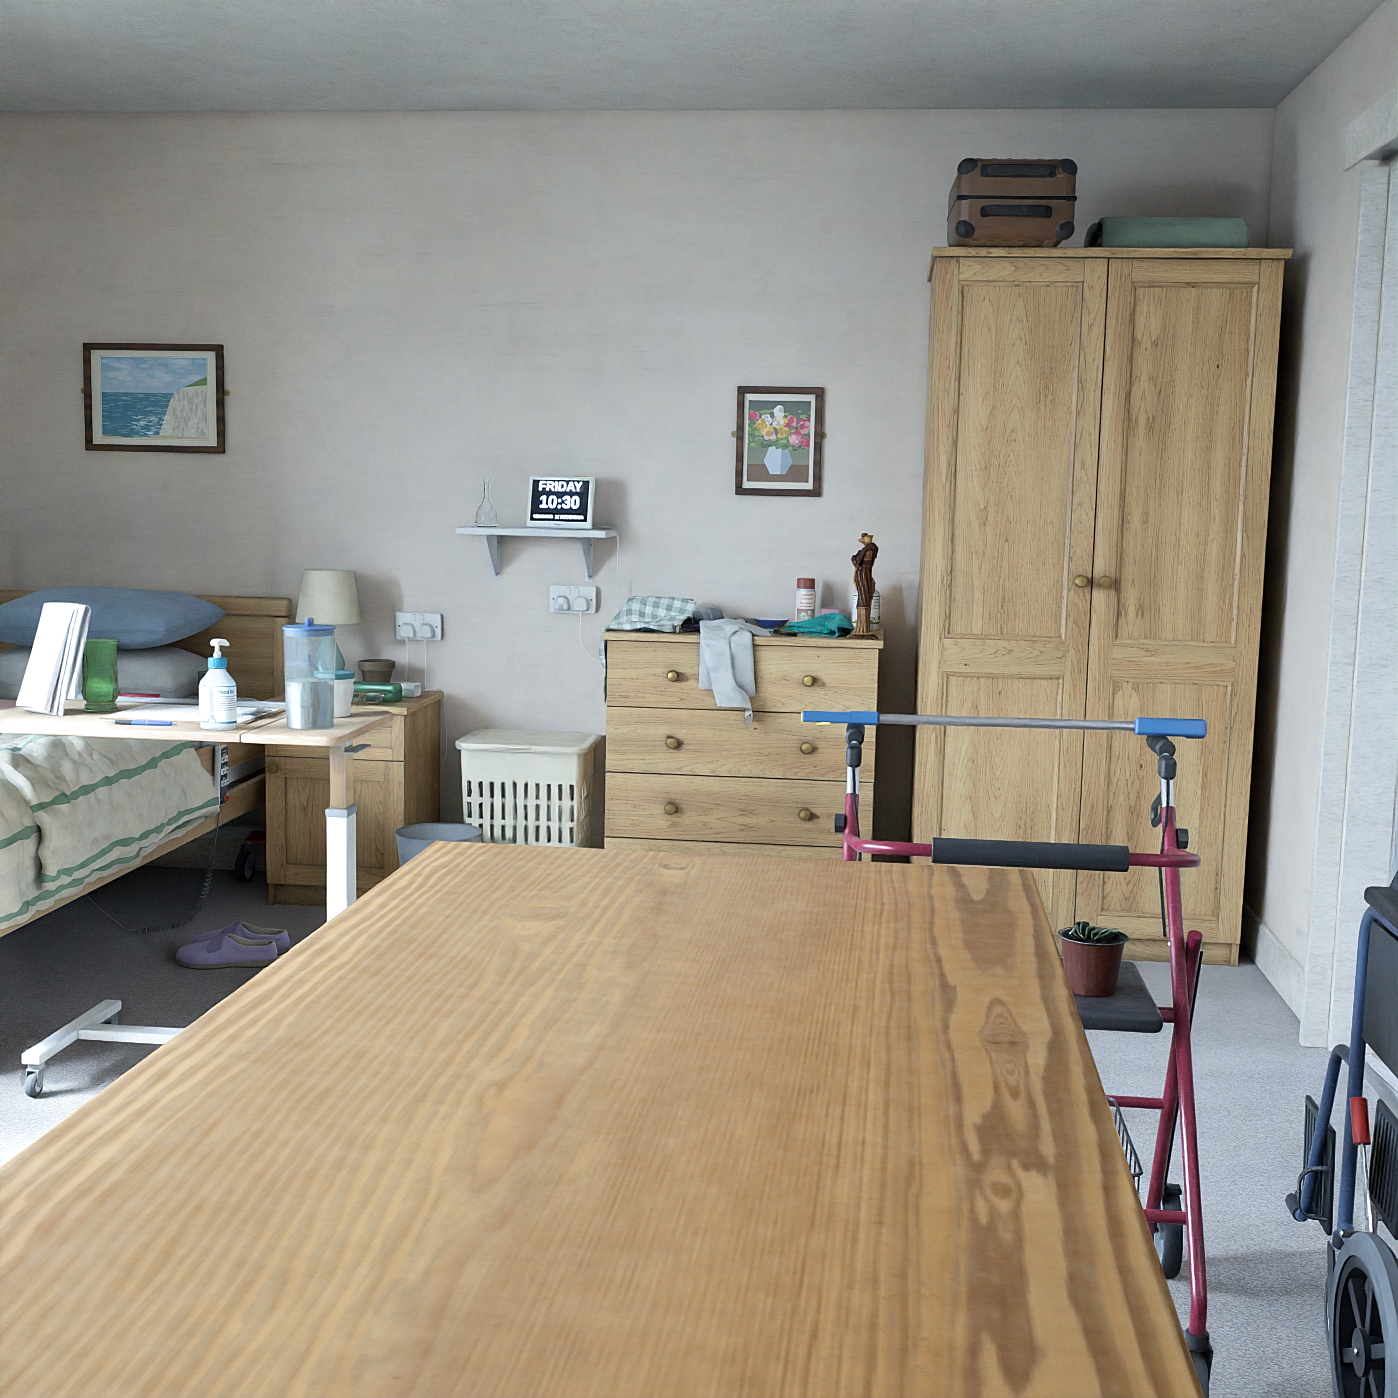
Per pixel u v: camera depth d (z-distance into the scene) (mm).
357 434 5318
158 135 5271
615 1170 951
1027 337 4488
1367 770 3865
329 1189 917
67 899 3965
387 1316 780
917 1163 970
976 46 4280
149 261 5325
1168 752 2669
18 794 3703
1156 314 4443
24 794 3709
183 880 5377
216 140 5253
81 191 5322
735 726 4832
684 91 4839
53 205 5338
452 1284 812
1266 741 4711
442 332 5247
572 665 5332
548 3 3977
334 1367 734
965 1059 1149
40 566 5493
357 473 5334
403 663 5394
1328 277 4220
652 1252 851
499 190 5172
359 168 5213
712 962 1369
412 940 1415
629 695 4856
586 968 1344
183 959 4419
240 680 5392
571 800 5310
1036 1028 1219
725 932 1461
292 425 5338
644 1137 1000
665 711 4850
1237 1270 2828
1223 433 4461
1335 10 3896
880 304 5085
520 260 5192
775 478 5178
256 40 4373
